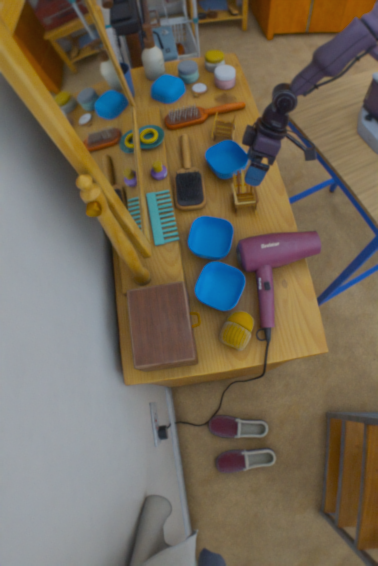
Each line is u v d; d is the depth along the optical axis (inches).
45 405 16.06
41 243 18.79
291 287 30.00
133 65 44.17
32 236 17.72
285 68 82.49
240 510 53.46
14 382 13.70
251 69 83.22
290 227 31.71
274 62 83.57
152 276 30.64
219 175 32.79
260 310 28.40
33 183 18.49
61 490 15.46
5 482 11.27
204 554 34.54
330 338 60.79
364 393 57.14
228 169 34.03
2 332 13.50
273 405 58.41
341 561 48.39
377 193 32.26
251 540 51.58
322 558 49.04
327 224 67.51
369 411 56.07
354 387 57.68
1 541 9.86
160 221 31.94
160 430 42.10
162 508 27.89
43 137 20.51
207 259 31.54
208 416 58.99
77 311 23.10
